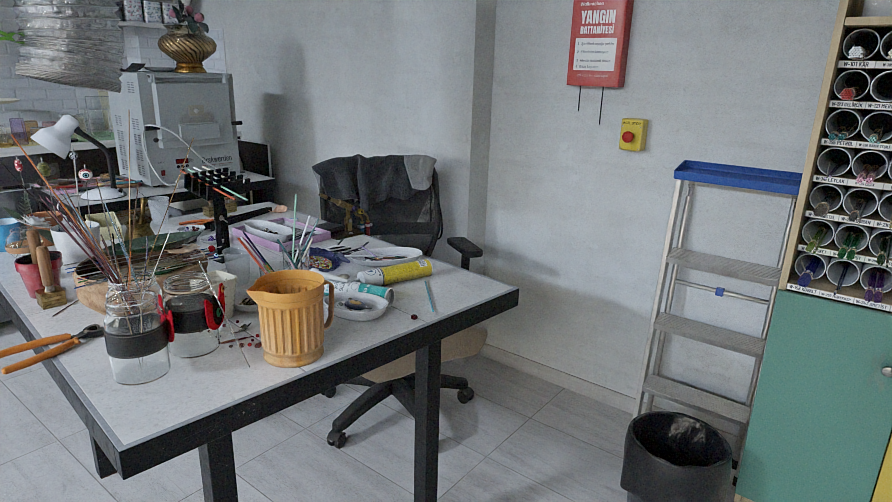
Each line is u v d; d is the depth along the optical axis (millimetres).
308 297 1102
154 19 3351
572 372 2470
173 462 1977
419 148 2543
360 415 2121
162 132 2555
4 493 1818
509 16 2285
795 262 1616
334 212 2294
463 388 2350
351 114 2960
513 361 2644
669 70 1959
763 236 1891
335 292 1449
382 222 2328
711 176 1841
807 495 1649
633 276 2202
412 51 2449
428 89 2440
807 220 1668
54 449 2026
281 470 1952
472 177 2426
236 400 1022
